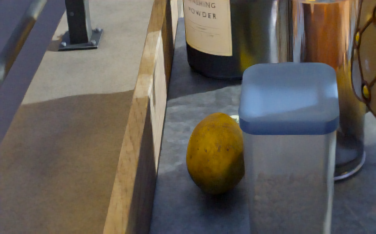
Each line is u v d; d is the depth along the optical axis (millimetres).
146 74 894
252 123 661
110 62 1408
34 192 1058
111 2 1675
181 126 974
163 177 877
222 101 1023
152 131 862
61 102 1285
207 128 820
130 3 1660
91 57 1433
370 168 858
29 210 1021
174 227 794
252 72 739
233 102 1018
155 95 906
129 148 754
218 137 811
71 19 1467
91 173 1090
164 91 1012
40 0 1176
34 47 3580
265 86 719
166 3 1094
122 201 677
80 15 1463
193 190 850
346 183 837
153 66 912
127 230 653
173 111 1010
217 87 1059
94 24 1573
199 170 804
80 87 1329
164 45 1038
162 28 1021
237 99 1025
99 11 1634
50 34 3701
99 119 1225
